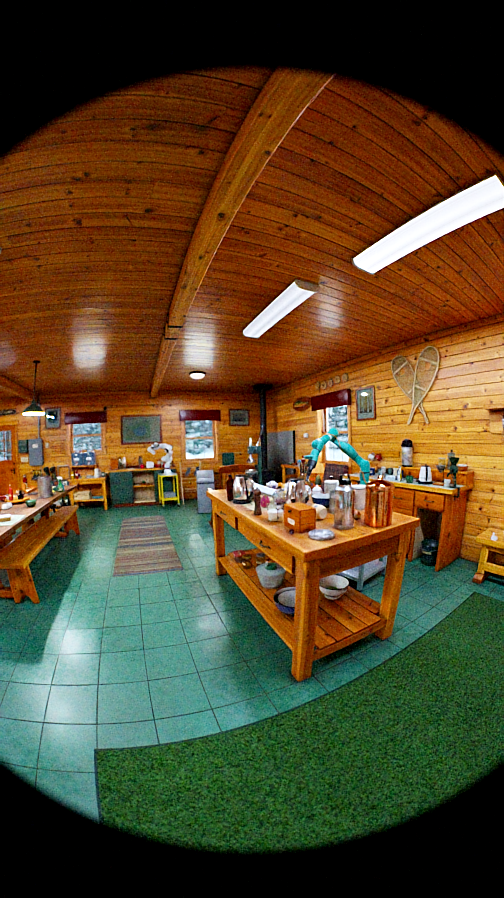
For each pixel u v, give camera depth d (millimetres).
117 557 3099
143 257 1530
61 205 835
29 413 3289
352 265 1691
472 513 2466
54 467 5406
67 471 5705
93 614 1858
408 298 2061
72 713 853
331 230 1319
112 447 6125
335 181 900
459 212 820
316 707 1057
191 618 1969
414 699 958
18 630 1390
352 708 1009
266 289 2141
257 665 1442
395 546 1496
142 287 1936
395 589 1523
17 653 1152
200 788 576
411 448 3155
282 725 956
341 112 461
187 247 1493
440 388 2797
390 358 3477
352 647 1531
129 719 924
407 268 1600
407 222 1096
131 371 4526
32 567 2491
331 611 1694
